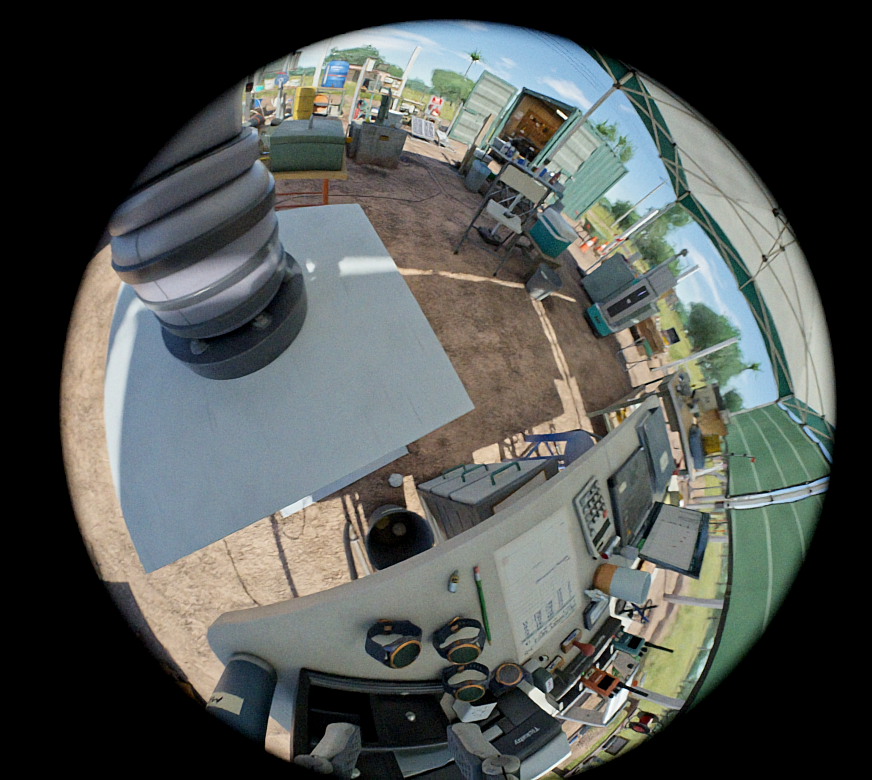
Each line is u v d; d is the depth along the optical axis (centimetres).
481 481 66.7
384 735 7.9
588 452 51.2
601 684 19.8
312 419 22.5
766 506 37.0
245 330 17.3
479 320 147.5
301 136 25.7
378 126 115.6
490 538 30.5
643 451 60.2
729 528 49.0
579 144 235.9
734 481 71.4
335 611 18.9
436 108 245.1
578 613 33.7
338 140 31.8
